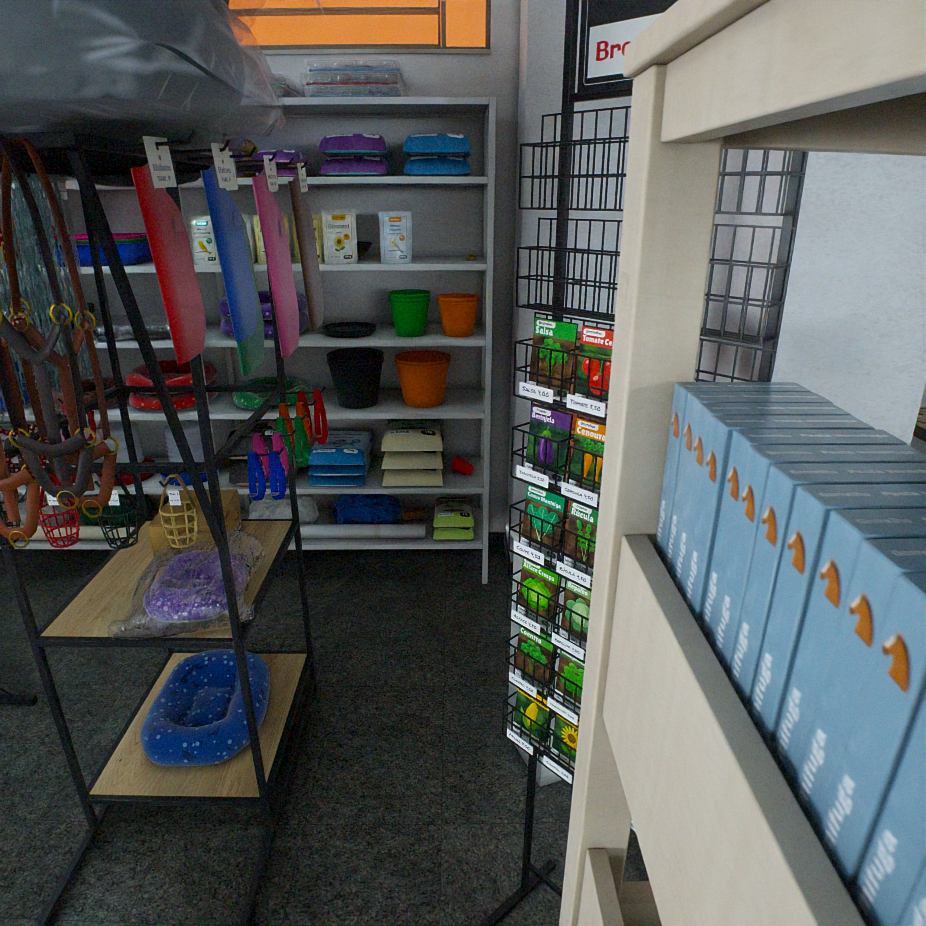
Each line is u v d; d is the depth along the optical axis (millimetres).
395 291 2893
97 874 1807
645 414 476
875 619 239
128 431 2155
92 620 1733
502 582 3268
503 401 3326
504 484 3495
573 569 1243
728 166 1327
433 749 2265
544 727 1487
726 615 371
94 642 1652
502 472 3470
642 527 510
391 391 3234
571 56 1036
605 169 2636
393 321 2865
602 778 608
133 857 1861
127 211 2960
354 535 3176
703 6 295
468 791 2100
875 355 1195
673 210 424
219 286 3058
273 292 1509
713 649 390
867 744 239
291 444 1998
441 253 3055
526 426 3040
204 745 1941
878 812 235
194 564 1875
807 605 292
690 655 374
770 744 322
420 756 2235
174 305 1052
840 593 264
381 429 3371
